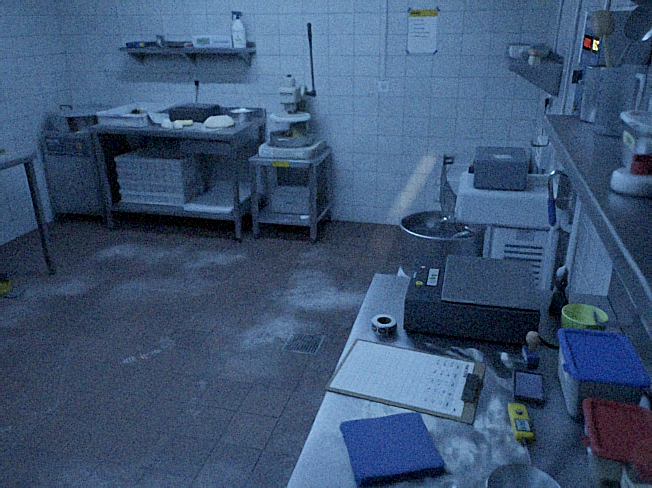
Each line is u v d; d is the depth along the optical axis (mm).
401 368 1328
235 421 2525
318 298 3603
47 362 2983
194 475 2235
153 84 4926
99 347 3107
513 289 1469
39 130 4815
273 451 2351
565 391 1206
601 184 906
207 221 4989
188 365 2934
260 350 3054
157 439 2427
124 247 4447
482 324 1422
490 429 1140
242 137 4410
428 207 4708
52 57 4897
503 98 4254
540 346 1419
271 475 2229
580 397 1137
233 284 3811
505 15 4050
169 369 2904
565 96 2874
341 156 4736
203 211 4521
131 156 4880
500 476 973
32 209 4809
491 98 4276
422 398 1224
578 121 1419
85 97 5141
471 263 1624
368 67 4416
